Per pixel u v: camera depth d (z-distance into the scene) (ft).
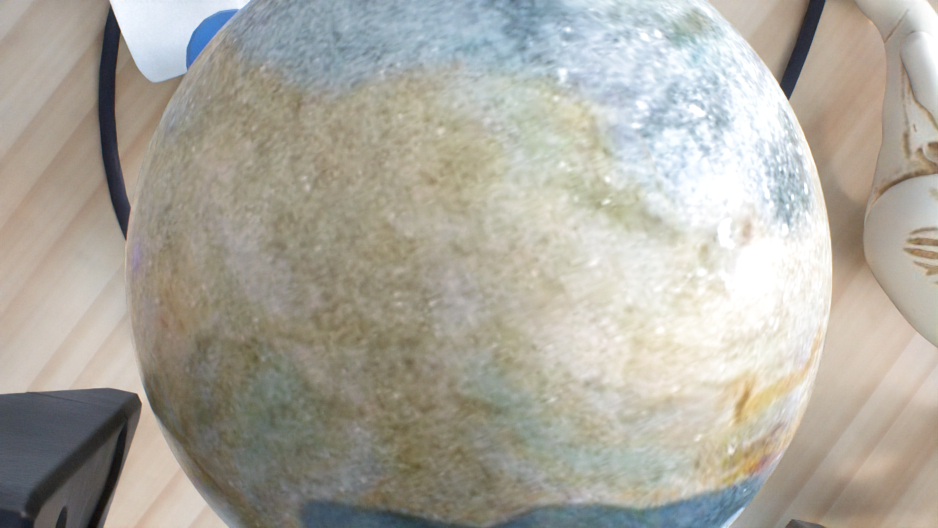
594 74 0.472
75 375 1.166
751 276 0.484
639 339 0.463
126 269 0.538
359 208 0.458
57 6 1.181
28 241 1.169
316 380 0.465
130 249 0.530
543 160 0.458
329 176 0.463
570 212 0.456
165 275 0.499
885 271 1.152
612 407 0.465
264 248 0.469
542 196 0.456
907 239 1.131
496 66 0.468
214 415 0.492
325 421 0.469
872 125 1.240
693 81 0.489
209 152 0.491
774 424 0.512
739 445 0.500
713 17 0.526
